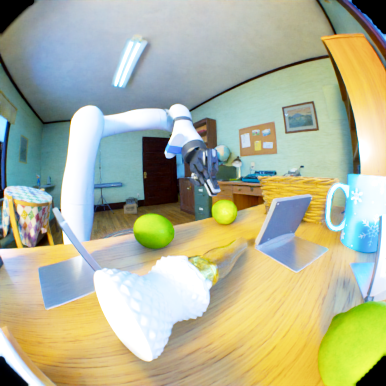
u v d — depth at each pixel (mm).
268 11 605
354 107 325
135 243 257
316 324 66
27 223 658
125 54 1321
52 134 2772
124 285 63
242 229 314
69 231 108
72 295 106
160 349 53
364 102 270
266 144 2137
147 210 3888
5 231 513
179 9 737
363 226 133
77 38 754
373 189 117
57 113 2429
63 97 1918
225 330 88
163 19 871
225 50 1452
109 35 931
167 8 707
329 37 238
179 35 1170
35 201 732
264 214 415
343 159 1215
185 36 1194
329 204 197
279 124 1900
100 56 1263
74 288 117
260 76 1930
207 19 896
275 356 53
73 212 293
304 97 1463
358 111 314
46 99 1695
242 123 2464
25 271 109
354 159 777
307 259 164
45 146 2704
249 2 547
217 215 336
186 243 260
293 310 92
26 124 1611
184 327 93
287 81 1591
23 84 906
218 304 119
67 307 88
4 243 510
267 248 217
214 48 1427
